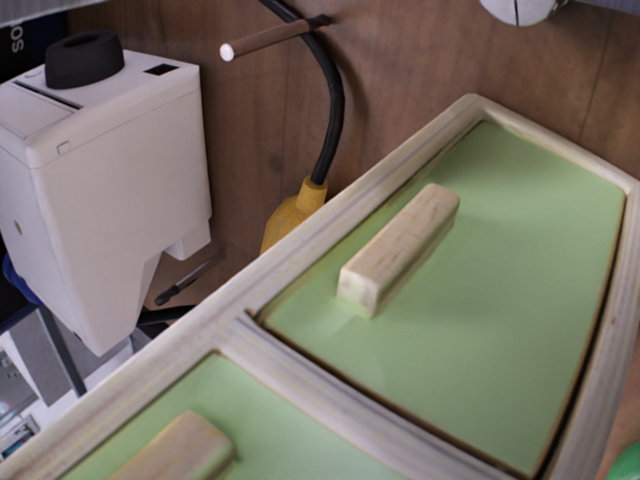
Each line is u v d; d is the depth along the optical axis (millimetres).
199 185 280
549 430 77
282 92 230
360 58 198
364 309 94
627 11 98
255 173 267
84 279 231
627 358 89
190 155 265
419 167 131
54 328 745
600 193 142
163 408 73
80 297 232
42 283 261
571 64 148
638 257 116
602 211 134
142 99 224
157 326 436
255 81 236
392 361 88
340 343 90
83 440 64
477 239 116
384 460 71
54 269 229
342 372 85
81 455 62
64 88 229
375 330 93
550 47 150
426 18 172
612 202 139
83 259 227
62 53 220
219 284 342
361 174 226
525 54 157
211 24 235
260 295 92
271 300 92
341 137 223
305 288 99
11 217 246
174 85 237
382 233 101
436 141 142
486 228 120
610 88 143
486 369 88
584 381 87
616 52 135
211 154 281
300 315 94
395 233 102
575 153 154
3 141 201
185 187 271
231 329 85
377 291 90
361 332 92
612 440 204
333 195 242
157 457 59
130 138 227
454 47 172
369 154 218
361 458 72
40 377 1084
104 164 219
